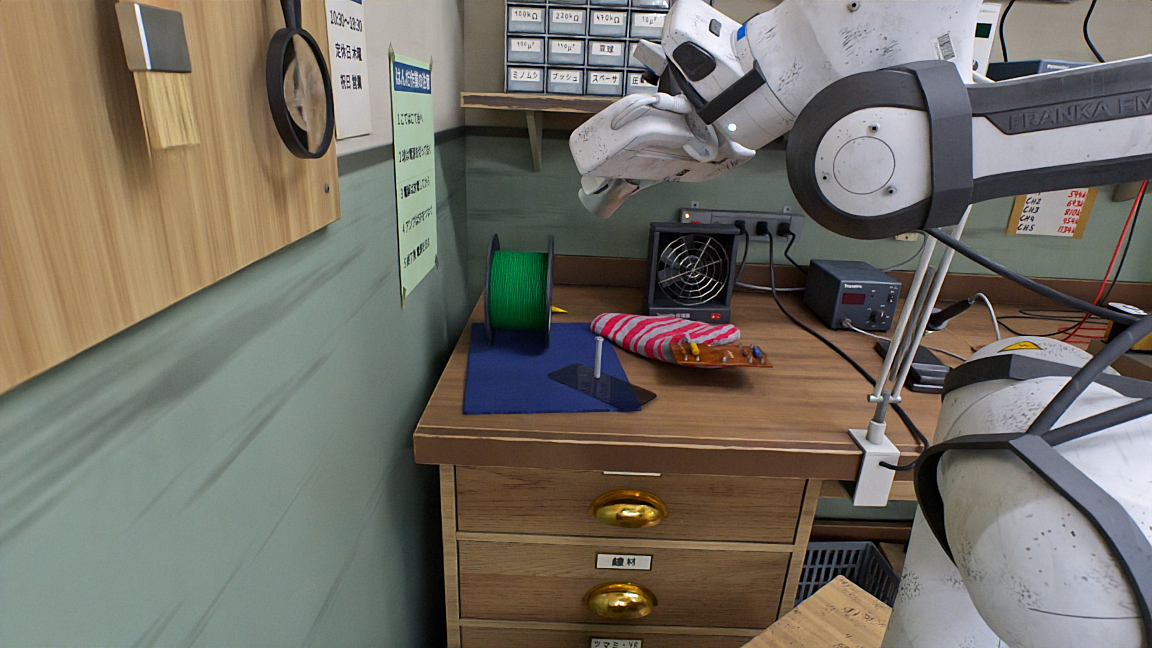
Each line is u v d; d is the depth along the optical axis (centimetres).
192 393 35.1
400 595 84.4
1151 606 21.9
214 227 34.1
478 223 125.9
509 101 89.4
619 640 85.5
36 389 24.4
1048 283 127.5
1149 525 22.8
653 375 87.4
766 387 85.2
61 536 25.9
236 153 36.0
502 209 124.9
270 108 36.5
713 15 46.7
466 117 118.6
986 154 32.3
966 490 29.1
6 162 21.0
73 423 26.4
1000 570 25.6
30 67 21.7
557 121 118.8
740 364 81.6
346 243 58.7
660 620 84.4
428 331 95.3
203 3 31.9
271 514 45.5
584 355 92.1
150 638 32.0
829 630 64.1
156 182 29.1
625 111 44.7
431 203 92.3
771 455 70.1
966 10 37.8
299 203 44.8
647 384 84.5
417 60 80.4
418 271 86.3
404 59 74.4
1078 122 30.0
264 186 39.5
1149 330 26.6
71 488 26.4
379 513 73.1
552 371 86.2
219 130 34.1
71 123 23.8
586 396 79.4
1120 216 124.2
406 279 80.1
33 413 24.3
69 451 26.2
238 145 36.2
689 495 77.0
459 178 115.4
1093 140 30.1
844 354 96.5
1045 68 88.2
